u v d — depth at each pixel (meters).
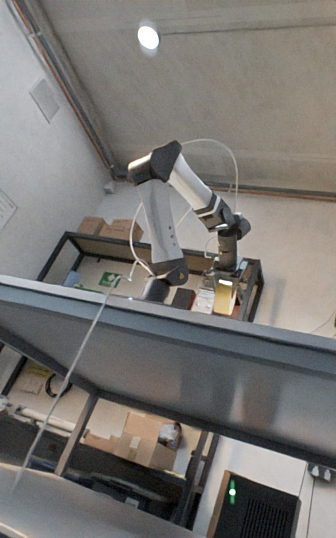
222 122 3.454
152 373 1.389
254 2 2.551
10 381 3.210
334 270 3.188
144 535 1.185
